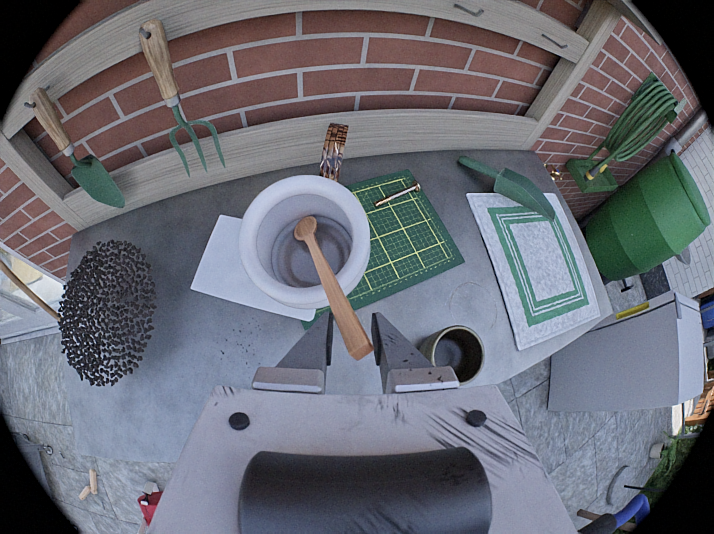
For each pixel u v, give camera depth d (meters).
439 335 0.358
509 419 0.066
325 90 0.441
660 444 0.952
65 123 0.249
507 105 0.552
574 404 0.987
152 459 0.297
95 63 0.174
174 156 0.392
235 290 0.422
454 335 0.405
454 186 0.549
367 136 0.500
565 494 0.968
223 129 0.451
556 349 0.439
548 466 1.055
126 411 0.320
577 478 1.008
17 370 0.805
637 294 1.567
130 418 0.317
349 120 0.451
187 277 0.422
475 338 0.365
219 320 0.404
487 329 0.442
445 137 0.547
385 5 0.255
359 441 0.063
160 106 0.344
